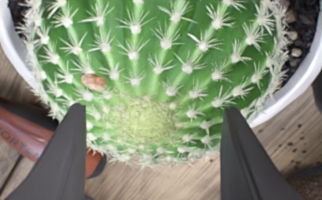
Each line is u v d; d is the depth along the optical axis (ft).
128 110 0.499
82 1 0.507
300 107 1.024
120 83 0.491
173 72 0.488
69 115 0.413
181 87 0.494
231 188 0.400
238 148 0.389
